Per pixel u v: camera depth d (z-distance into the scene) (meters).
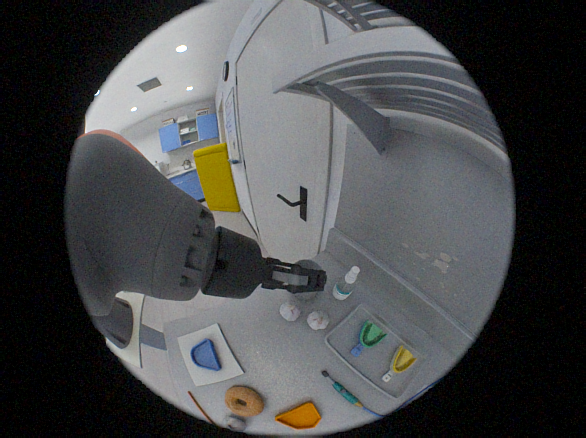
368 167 0.235
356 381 0.084
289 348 0.185
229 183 2.044
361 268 0.311
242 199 1.861
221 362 0.130
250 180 1.108
